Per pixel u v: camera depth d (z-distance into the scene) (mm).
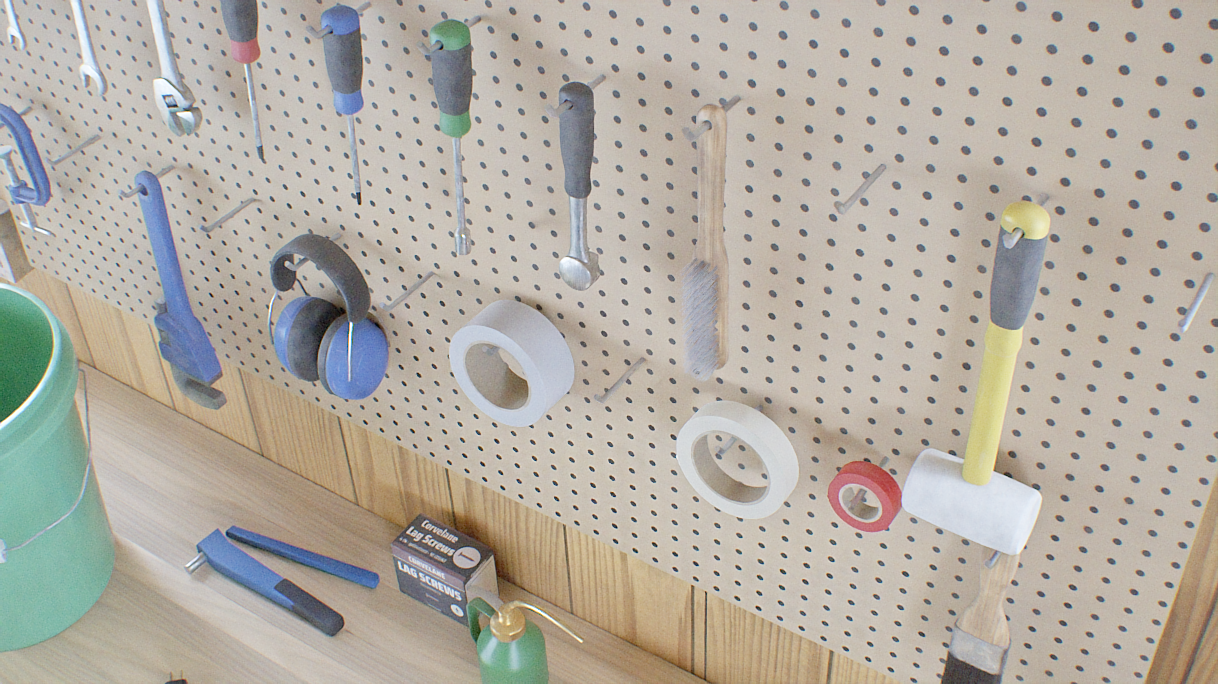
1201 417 1104
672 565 1607
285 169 1578
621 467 1553
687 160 1247
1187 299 1051
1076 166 1040
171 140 1671
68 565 1785
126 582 1894
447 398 1661
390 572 1893
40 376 1852
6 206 2041
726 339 1291
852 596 1465
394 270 1574
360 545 1927
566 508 1656
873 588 1440
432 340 1611
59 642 1826
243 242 1710
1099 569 1255
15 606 1759
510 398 1498
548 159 1341
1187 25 932
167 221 1702
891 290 1205
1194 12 924
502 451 1661
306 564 1900
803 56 1118
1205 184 990
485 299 1515
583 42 1234
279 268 1604
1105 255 1070
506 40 1283
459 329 1571
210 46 1526
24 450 1620
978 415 1156
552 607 1842
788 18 1105
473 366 1494
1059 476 1220
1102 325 1107
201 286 1824
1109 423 1158
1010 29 1006
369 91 1425
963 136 1079
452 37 1244
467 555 1792
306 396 1835
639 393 1465
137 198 1788
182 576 1899
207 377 1820
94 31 1631
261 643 1817
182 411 2118
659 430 1481
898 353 1241
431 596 1829
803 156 1175
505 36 1280
